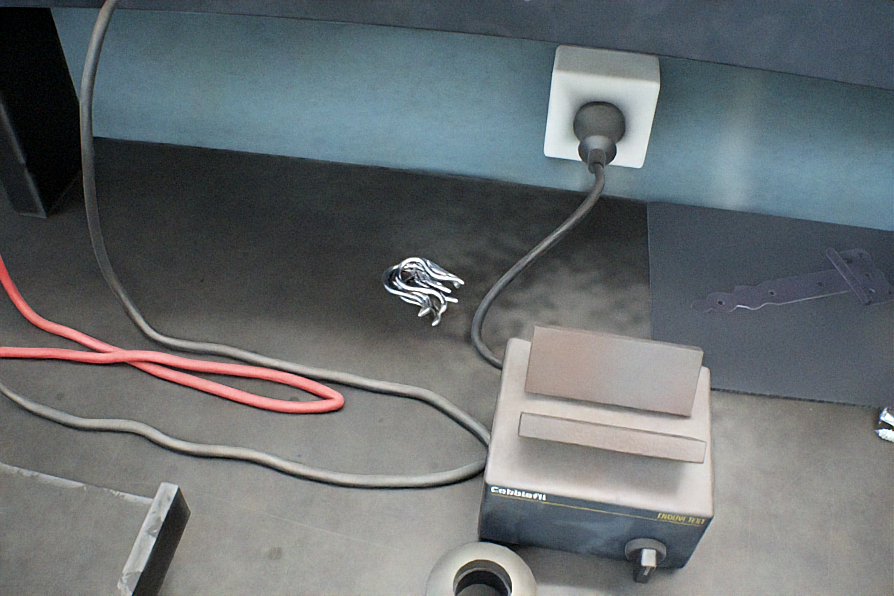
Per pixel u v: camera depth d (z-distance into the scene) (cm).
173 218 71.0
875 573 48.2
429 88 70.4
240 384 58.4
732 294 64.5
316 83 72.1
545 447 46.0
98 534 48.9
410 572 48.6
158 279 65.7
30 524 49.1
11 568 46.9
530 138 72.3
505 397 48.4
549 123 65.5
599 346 47.0
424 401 57.6
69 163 73.1
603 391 47.4
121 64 74.0
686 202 74.1
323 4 49.8
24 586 46.1
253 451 53.5
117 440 54.8
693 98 66.2
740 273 66.4
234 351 59.5
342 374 58.2
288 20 67.8
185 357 60.0
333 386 58.4
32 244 68.6
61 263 66.9
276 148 78.4
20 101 64.2
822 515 51.2
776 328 62.2
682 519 43.7
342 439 55.3
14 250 68.0
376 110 73.1
